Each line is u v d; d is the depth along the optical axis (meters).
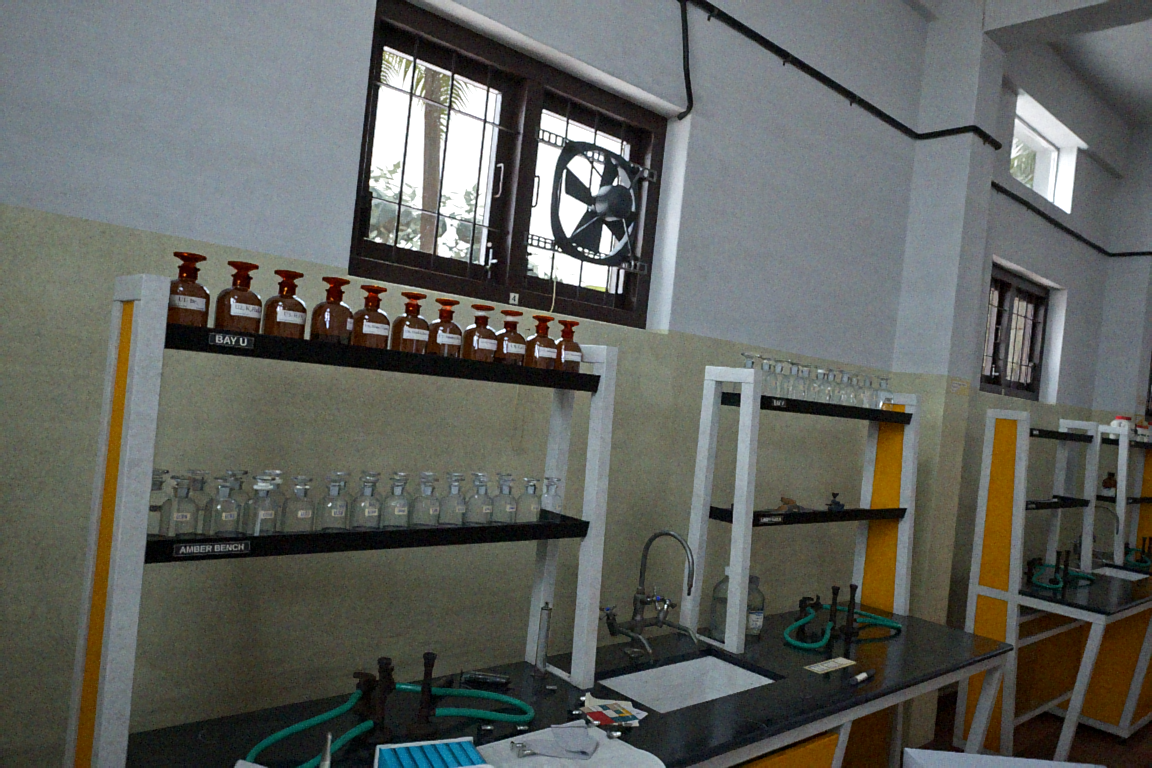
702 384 2.810
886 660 2.316
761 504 3.090
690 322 2.746
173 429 1.688
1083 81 4.894
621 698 1.817
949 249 3.543
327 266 1.885
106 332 1.595
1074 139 4.943
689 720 1.733
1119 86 4.918
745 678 2.169
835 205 3.288
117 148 1.586
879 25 3.418
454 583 2.181
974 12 3.544
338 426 1.930
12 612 1.523
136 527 1.226
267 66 1.764
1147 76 4.747
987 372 4.799
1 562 1.506
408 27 2.093
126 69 1.587
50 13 1.499
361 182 2.034
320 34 1.837
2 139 1.464
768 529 3.131
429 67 2.226
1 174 1.467
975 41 3.531
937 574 3.579
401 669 2.090
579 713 1.695
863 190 3.423
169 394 1.678
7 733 1.531
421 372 1.568
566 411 1.980
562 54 2.316
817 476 3.337
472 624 2.230
